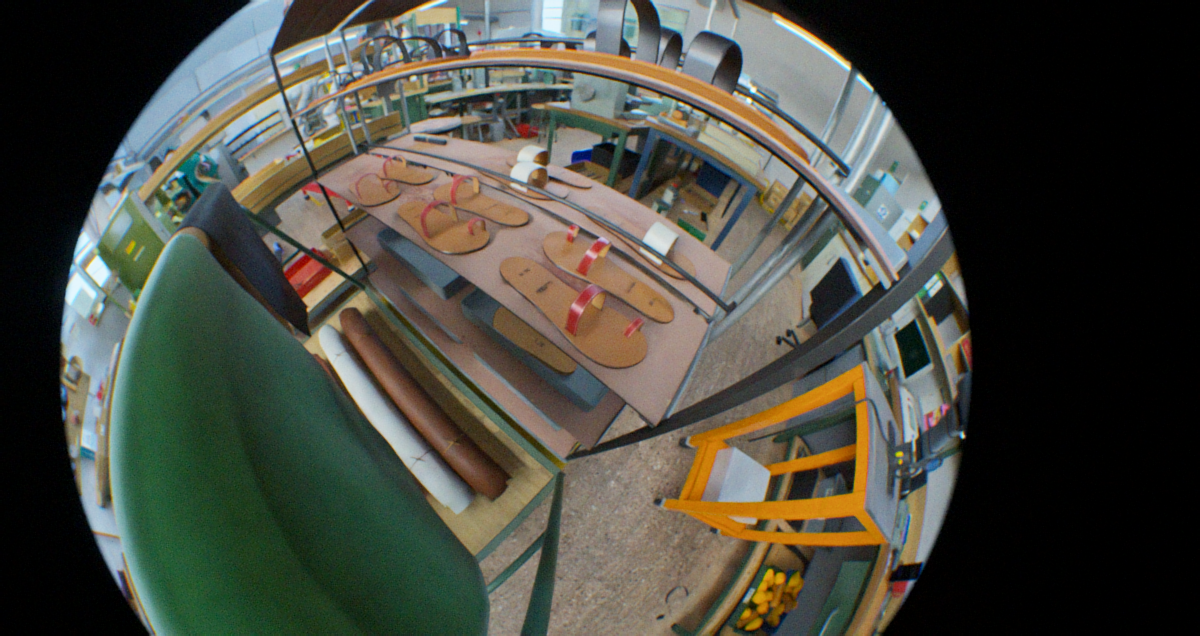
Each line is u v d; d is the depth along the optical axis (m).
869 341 0.471
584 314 0.322
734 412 1.088
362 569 0.124
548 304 0.327
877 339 0.477
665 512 0.903
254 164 1.790
